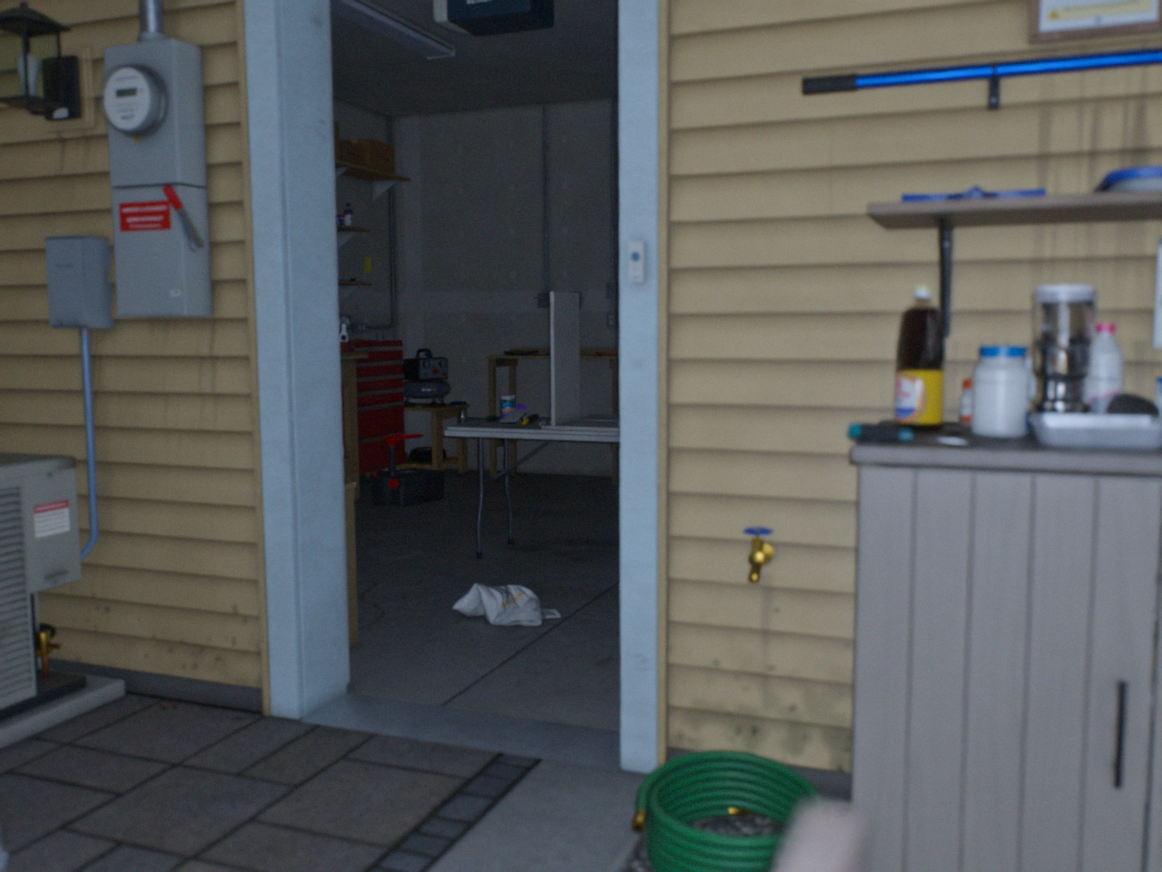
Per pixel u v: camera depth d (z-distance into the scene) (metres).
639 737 2.488
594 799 2.357
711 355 2.345
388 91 6.905
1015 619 1.677
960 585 1.702
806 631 2.329
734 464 2.361
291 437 2.777
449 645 3.502
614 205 7.193
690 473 2.396
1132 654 1.620
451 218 7.647
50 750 2.650
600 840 2.169
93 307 2.893
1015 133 2.083
